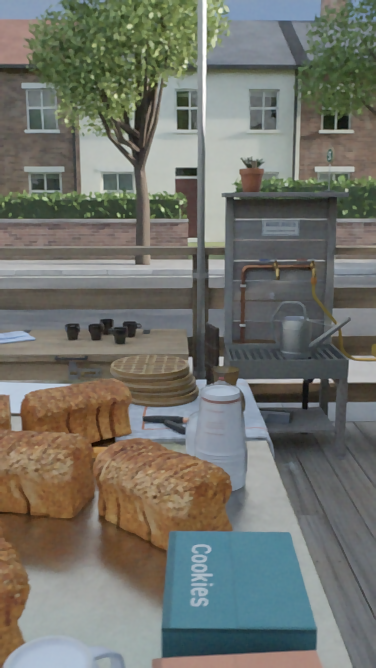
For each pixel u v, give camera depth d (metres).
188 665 0.486
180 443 1.165
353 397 3.742
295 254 3.482
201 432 0.973
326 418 3.448
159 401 1.355
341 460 3.262
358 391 3.735
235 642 0.531
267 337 3.572
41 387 1.504
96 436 1.158
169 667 0.484
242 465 0.980
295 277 3.507
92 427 1.155
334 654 0.620
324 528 2.581
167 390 1.357
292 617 0.542
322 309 3.461
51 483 0.870
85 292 3.588
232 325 3.555
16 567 0.608
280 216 3.439
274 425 3.341
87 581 0.741
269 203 3.424
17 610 0.581
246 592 0.576
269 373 3.199
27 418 1.123
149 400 1.357
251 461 1.084
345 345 3.678
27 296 3.587
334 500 2.823
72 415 1.122
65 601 0.703
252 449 1.136
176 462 0.827
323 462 3.236
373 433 3.642
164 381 1.357
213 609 0.553
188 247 3.511
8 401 1.105
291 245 3.472
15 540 0.831
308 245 3.473
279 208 3.431
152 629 0.657
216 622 0.536
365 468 3.163
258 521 0.880
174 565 0.620
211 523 0.800
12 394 1.449
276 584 0.589
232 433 0.958
